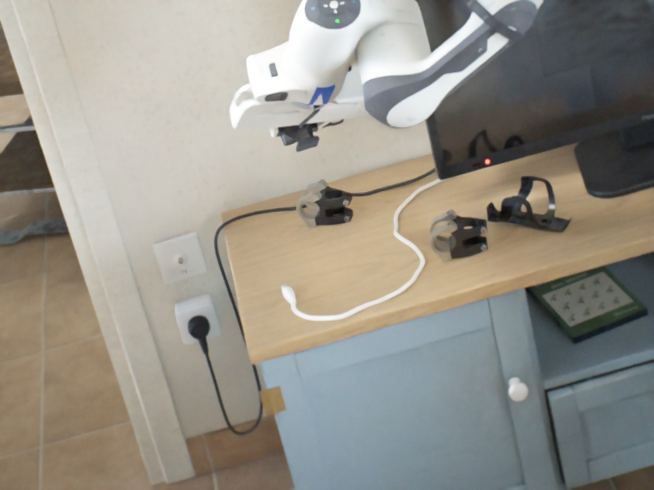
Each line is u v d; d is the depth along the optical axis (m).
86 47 2.480
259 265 2.426
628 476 2.555
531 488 2.398
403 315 2.236
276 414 2.268
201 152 2.579
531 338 2.319
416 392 2.306
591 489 2.547
